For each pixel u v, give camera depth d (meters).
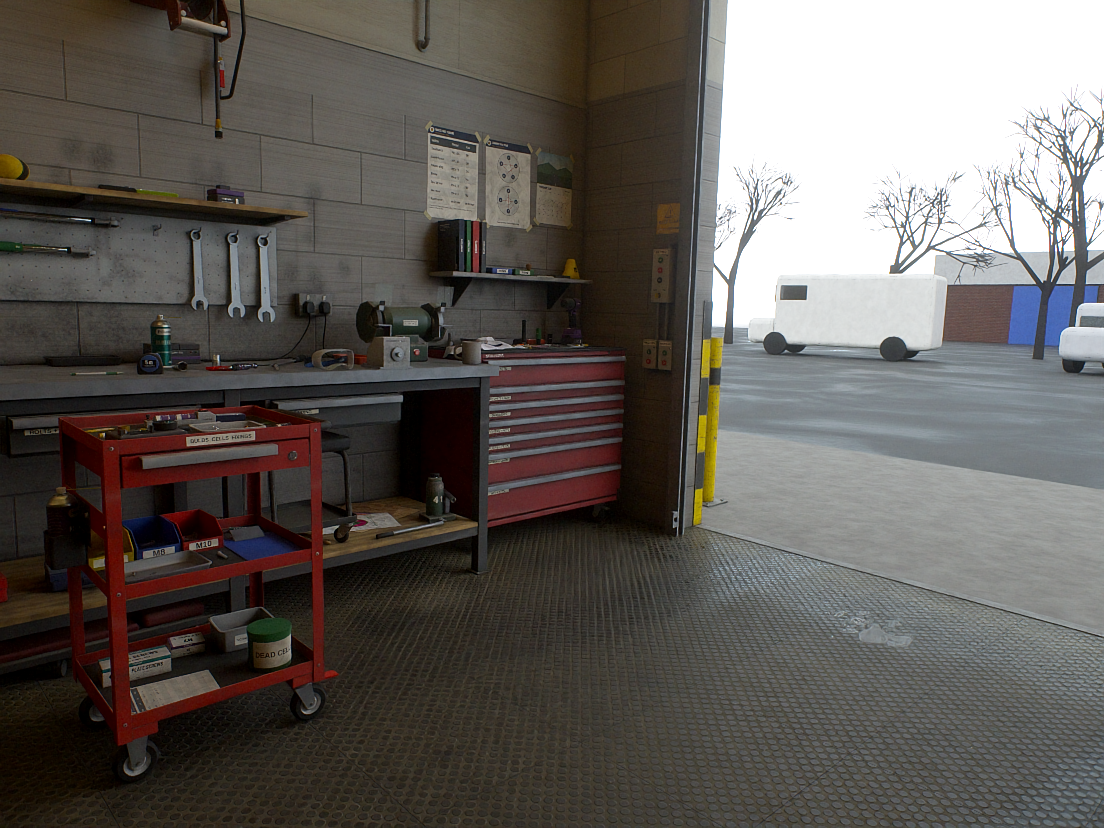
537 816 1.766
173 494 2.997
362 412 2.870
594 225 4.349
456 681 2.391
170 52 2.876
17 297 2.628
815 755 2.041
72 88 2.682
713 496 4.723
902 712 2.276
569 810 1.790
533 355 3.654
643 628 2.828
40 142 2.638
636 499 4.268
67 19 2.649
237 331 3.161
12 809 1.741
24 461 2.713
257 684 1.988
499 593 3.136
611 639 2.726
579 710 2.238
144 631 2.495
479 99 3.833
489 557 3.583
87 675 1.971
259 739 2.045
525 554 3.641
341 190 3.396
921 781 1.939
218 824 1.710
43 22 2.605
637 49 4.038
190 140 2.957
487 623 2.835
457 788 1.860
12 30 2.551
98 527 1.756
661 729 2.148
